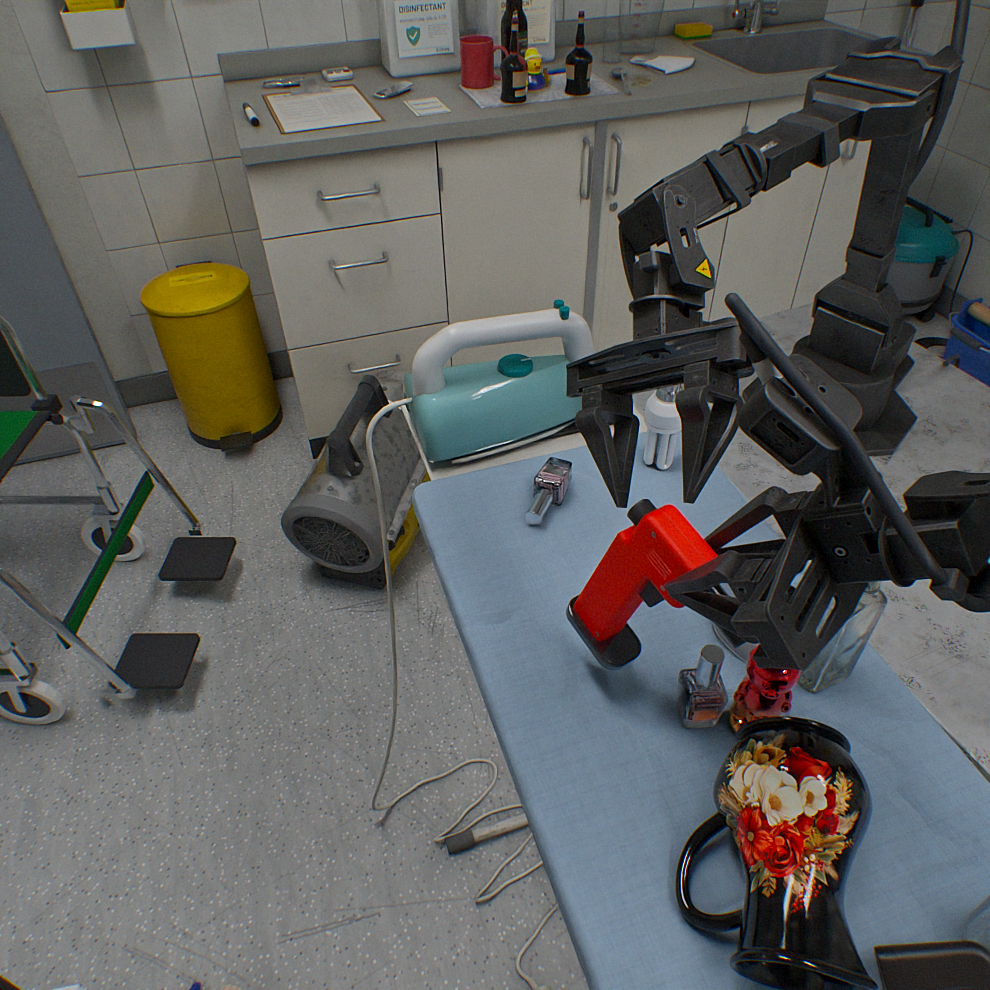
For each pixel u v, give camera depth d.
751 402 0.375
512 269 1.961
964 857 0.534
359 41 1.984
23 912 1.326
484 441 0.872
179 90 1.941
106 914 1.321
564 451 0.875
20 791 1.491
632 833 0.550
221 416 2.197
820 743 0.499
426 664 1.692
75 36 1.696
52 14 1.767
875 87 0.670
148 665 1.584
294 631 1.767
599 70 1.952
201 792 1.482
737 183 0.566
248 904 1.328
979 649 0.731
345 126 1.652
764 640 0.385
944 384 1.058
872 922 0.504
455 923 1.299
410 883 1.349
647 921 0.507
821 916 0.446
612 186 1.900
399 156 1.691
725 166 0.567
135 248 2.150
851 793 0.478
